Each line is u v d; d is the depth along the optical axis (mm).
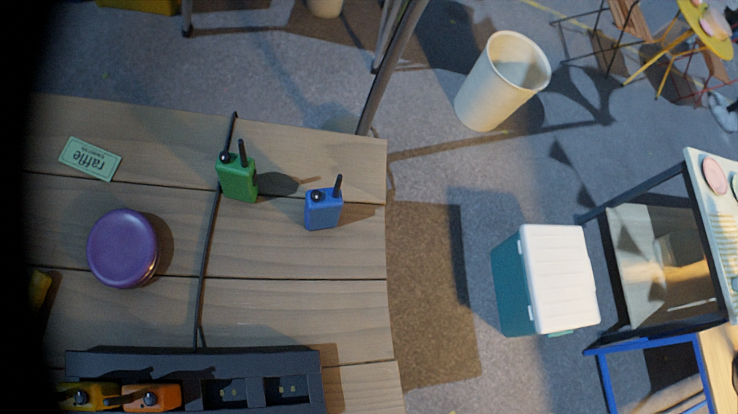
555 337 1597
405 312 1185
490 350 1363
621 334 1682
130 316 248
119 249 245
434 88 1602
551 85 2199
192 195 367
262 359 355
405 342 1143
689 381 2087
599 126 2383
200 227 367
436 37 1699
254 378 337
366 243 573
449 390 1183
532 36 2237
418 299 1238
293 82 1111
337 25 1309
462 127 1649
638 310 1689
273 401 363
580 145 2189
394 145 1373
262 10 1051
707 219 1399
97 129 249
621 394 1718
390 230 1252
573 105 2277
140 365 222
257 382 338
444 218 1435
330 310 489
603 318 1832
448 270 1368
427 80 1586
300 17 1180
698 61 4093
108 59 544
